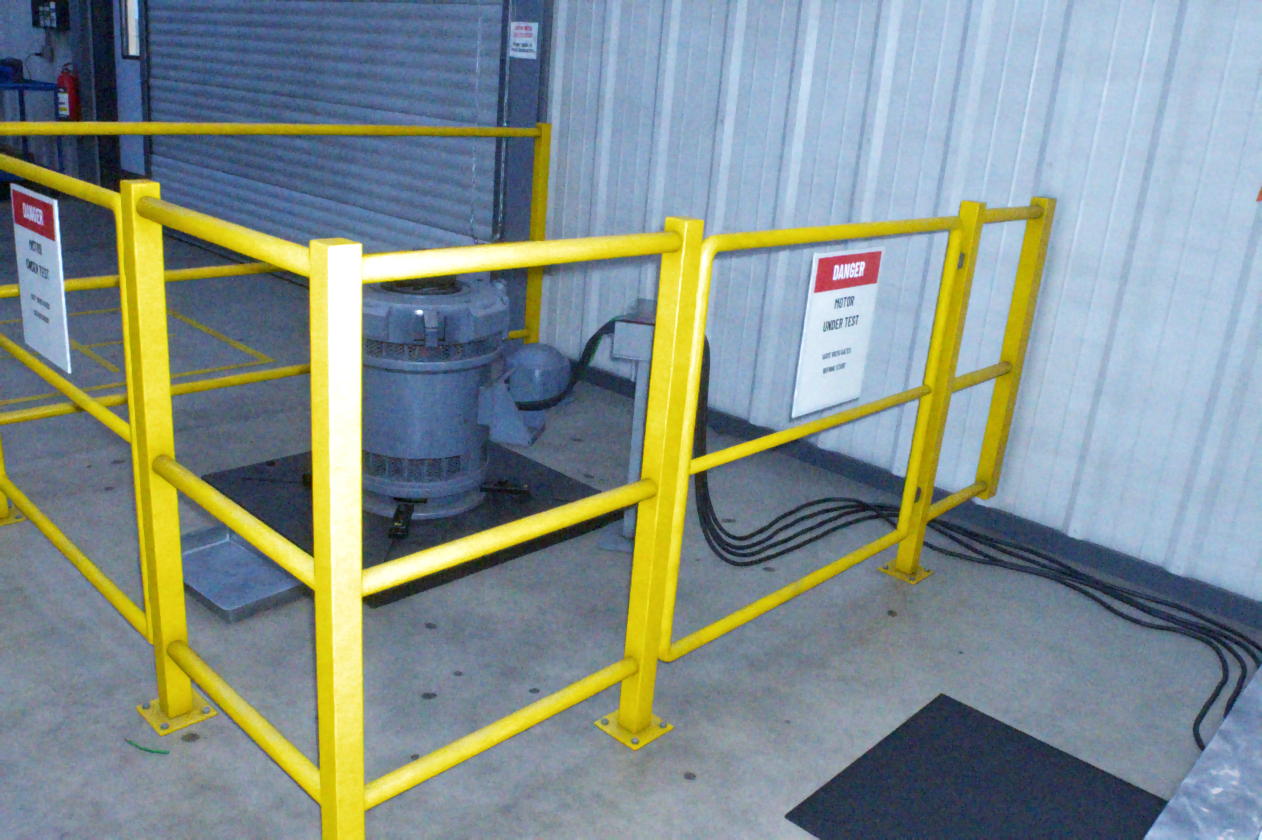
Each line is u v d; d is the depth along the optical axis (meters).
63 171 7.887
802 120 3.498
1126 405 2.936
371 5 4.914
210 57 6.109
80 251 6.141
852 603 2.736
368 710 2.113
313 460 1.408
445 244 4.819
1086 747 2.190
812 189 3.526
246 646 2.294
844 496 3.449
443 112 4.679
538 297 4.467
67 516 2.814
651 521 1.960
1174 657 2.589
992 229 3.118
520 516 2.987
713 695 2.275
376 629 2.413
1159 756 2.176
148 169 6.912
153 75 6.693
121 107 7.607
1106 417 2.963
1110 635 2.676
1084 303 2.967
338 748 1.528
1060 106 2.892
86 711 2.016
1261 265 2.613
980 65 3.041
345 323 1.333
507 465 3.351
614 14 3.976
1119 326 2.892
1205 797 0.618
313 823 1.786
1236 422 2.737
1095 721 2.288
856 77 3.336
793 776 2.027
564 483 3.249
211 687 1.850
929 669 2.449
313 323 1.343
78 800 1.776
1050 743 2.196
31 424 3.434
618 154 4.112
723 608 2.653
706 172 3.827
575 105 4.225
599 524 3.039
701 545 2.998
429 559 1.571
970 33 3.031
